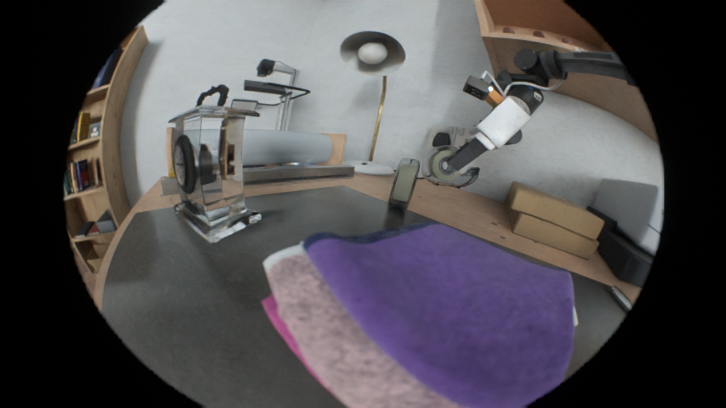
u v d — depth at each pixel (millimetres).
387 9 418
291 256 71
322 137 378
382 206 228
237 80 782
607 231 88
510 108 175
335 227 156
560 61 70
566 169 237
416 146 530
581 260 94
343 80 696
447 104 430
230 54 621
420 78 461
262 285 74
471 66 339
